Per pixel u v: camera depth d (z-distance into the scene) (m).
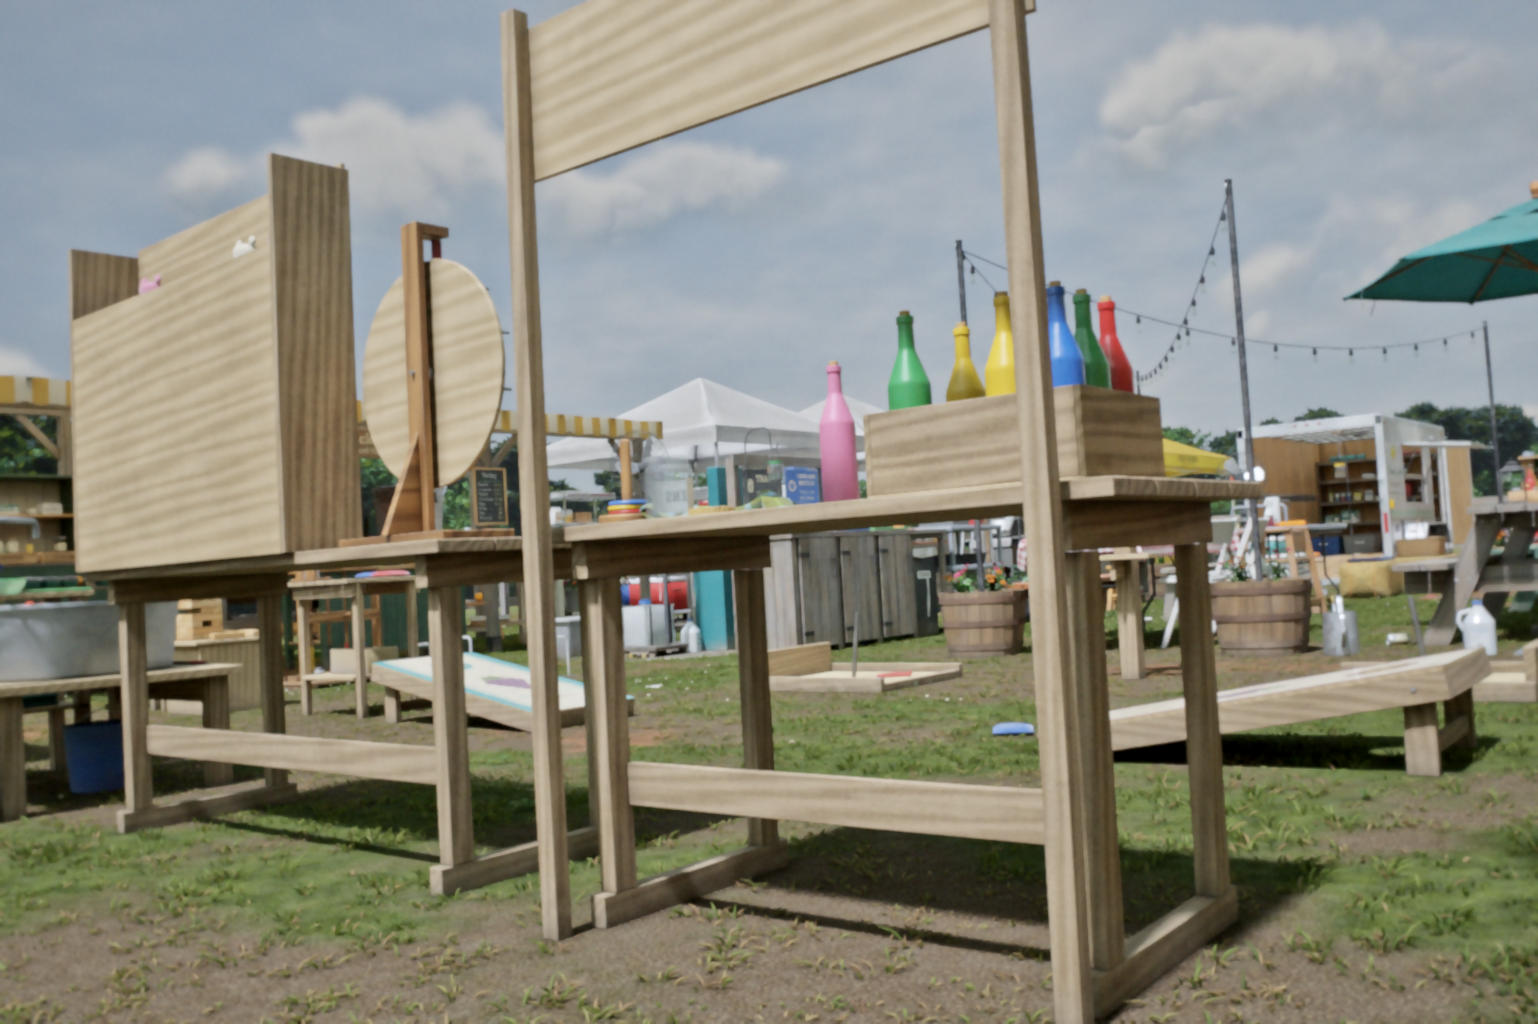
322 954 2.351
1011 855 2.835
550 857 2.373
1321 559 19.055
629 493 2.551
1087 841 1.852
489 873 2.841
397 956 2.311
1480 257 7.657
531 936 2.405
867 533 10.194
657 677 8.253
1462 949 1.993
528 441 2.411
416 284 3.008
